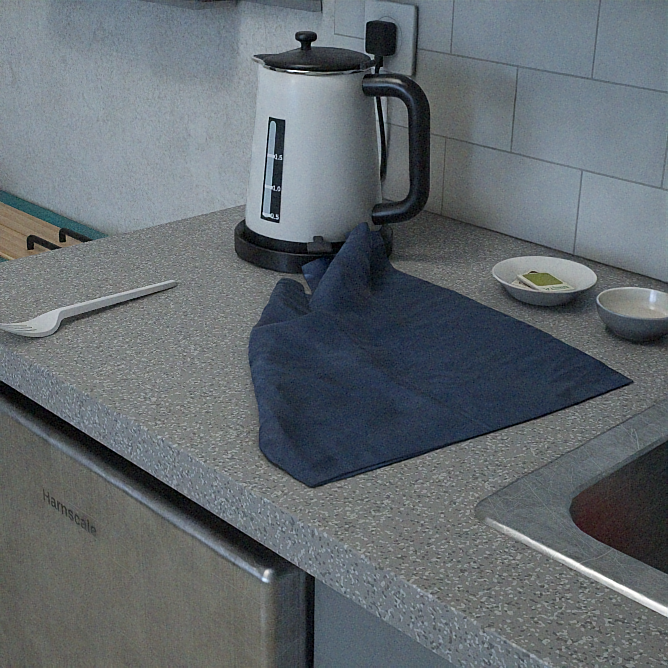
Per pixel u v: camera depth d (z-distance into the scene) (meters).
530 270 1.229
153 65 1.830
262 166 1.249
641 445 0.901
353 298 1.131
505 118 1.347
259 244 1.275
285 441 0.877
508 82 1.331
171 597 0.954
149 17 1.805
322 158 1.221
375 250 1.266
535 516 0.802
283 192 1.237
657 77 1.194
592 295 1.211
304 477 0.845
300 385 0.965
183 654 0.964
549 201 1.332
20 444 1.085
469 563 0.752
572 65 1.263
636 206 1.251
